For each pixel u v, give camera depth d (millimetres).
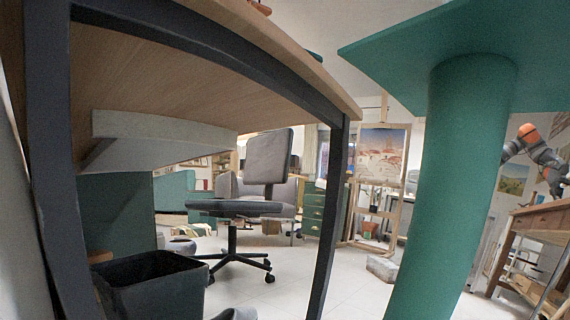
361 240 3207
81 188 974
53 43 91
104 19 107
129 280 640
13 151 367
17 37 114
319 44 1605
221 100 410
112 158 725
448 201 243
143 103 396
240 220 4557
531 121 1123
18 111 277
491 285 1282
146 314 460
